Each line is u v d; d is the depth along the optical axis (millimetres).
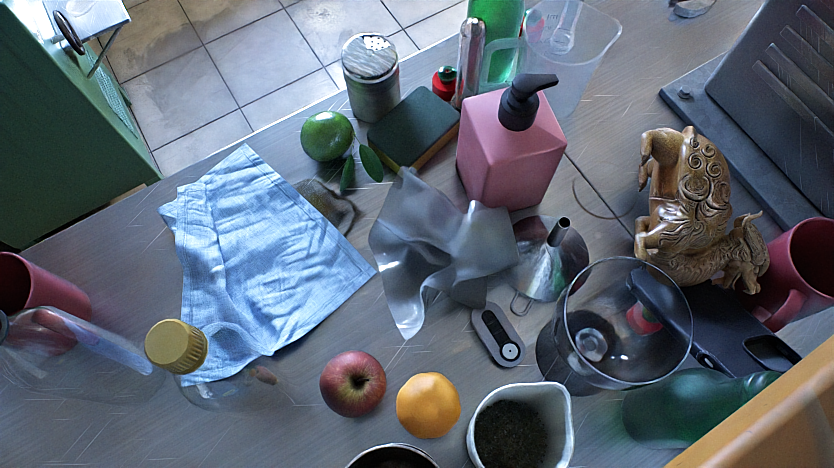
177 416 529
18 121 1126
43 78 1079
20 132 1150
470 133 520
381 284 579
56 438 520
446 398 488
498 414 500
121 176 1429
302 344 555
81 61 1305
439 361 548
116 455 515
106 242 598
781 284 500
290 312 565
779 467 96
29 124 1147
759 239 491
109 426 525
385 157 615
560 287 558
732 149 625
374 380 490
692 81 662
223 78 1760
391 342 555
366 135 648
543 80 456
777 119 581
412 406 482
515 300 568
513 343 537
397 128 614
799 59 524
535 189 568
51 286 506
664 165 524
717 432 110
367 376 489
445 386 495
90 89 1239
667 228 495
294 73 1765
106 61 1791
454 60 689
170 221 595
